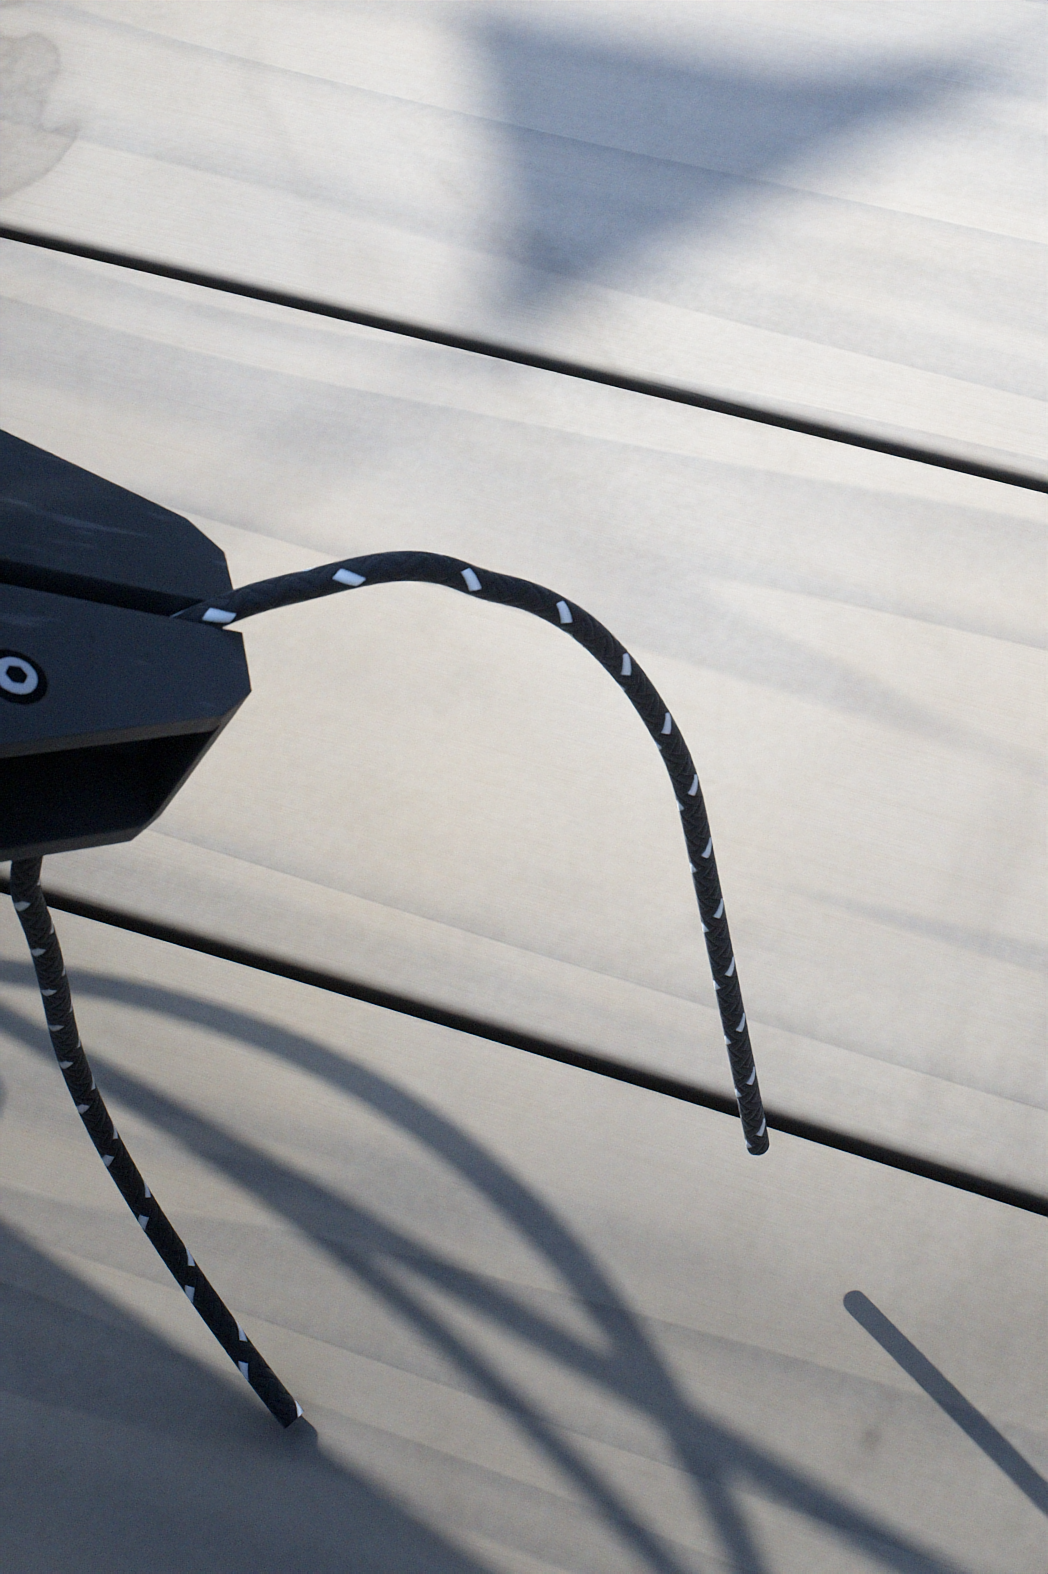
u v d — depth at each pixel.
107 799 0.433
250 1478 0.568
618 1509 0.559
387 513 0.705
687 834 0.503
